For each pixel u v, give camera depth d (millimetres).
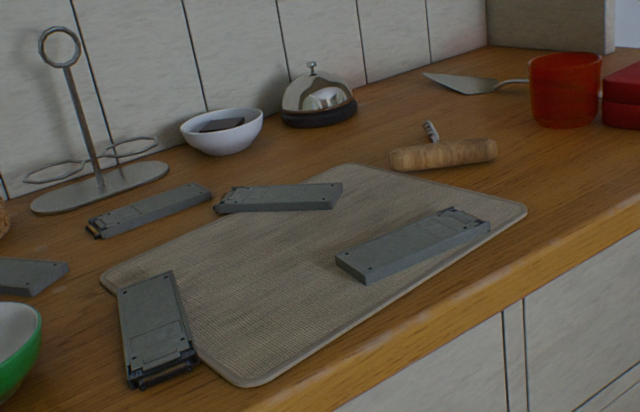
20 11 605
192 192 563
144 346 356
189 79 709
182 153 693
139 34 669
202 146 649
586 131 573
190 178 617
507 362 443
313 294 388
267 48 752
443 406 416
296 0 757
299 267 421
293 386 320
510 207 453
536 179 497
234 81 739
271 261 434
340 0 790
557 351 473
